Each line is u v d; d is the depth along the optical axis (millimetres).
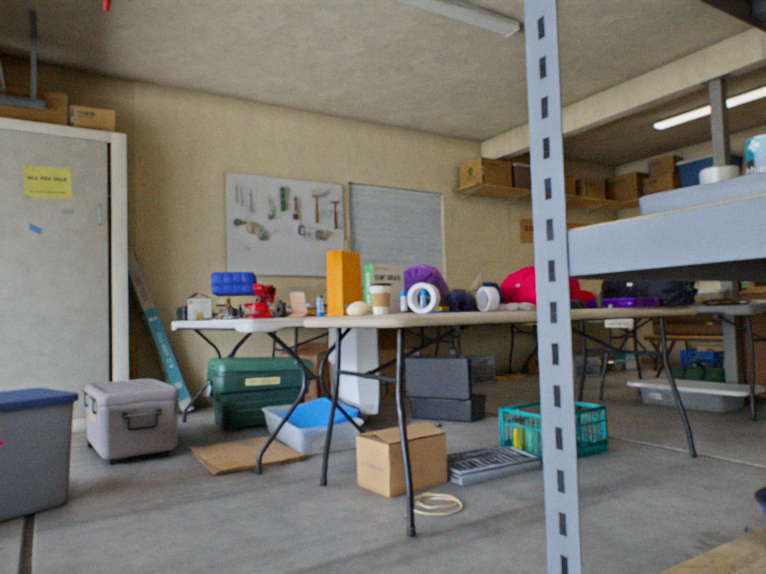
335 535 1870
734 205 375
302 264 5260
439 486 2369
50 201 3803
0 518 2081
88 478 2652
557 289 501
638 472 2487
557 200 501
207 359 4780
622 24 3921
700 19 3884
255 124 5119
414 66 4486
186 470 2743
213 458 2861
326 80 4702
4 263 3648
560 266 498
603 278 568
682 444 2971
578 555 482
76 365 3831
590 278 558
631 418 3717
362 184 5713
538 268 521
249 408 3738
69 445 2278
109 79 4498
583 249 480
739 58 4108
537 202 522
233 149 4999
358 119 5653
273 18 3709
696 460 2654
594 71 4680
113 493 2406
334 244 5448
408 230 6003
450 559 1661
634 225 438
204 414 4380
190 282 4742
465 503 2147
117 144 4042
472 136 6302
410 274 2560
